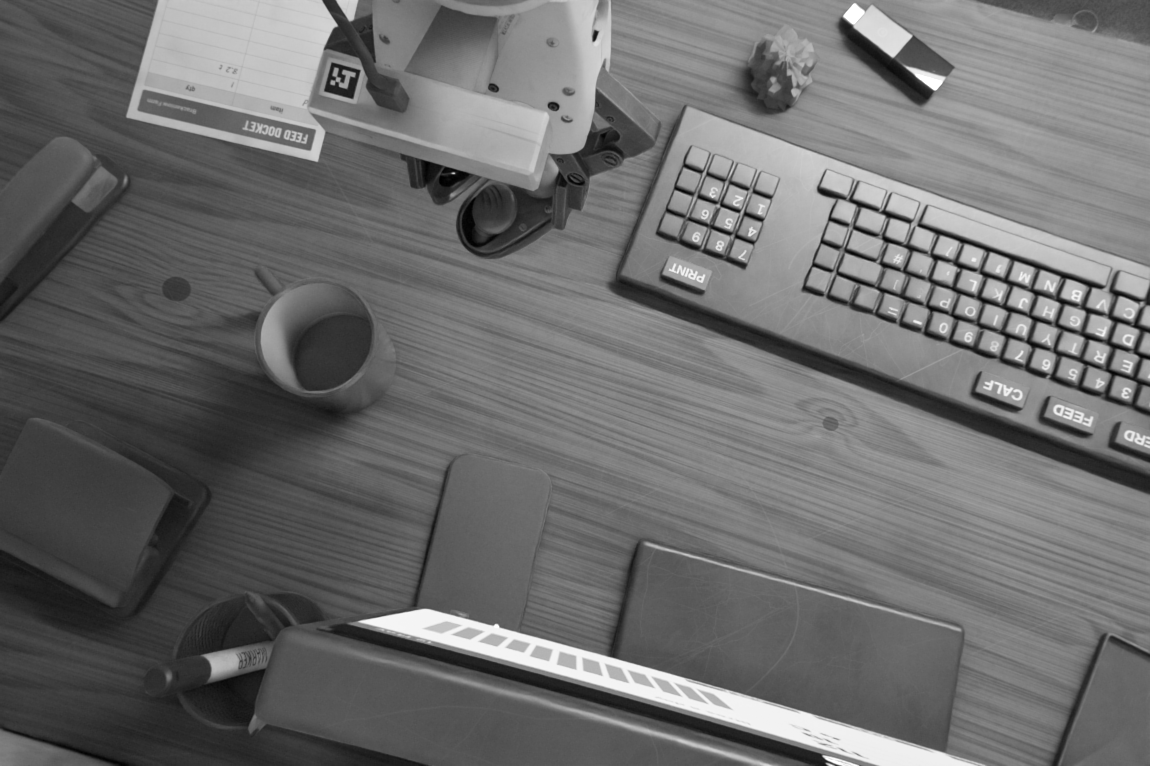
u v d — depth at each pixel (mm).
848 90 895
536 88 481
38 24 899
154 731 807
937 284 851
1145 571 831
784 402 851
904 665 804
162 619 821
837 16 906
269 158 883
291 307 792
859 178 866
